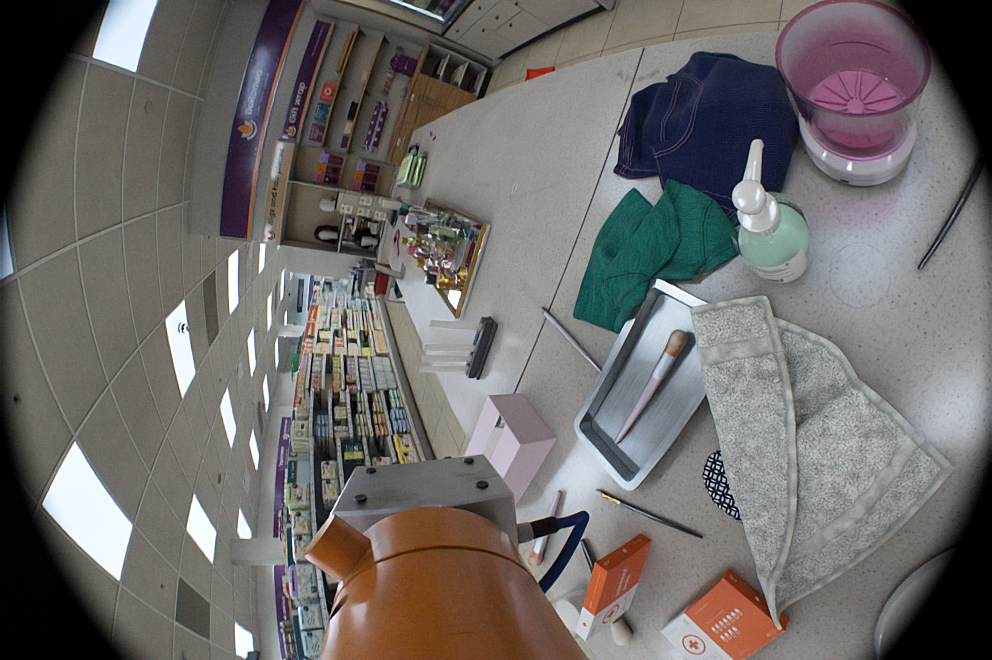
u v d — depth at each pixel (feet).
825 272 0.596
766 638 0.444
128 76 2.631
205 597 6.438
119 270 4.426
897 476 0.332
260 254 20.306
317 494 8.869
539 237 1.813
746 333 0.735
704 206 0.928
